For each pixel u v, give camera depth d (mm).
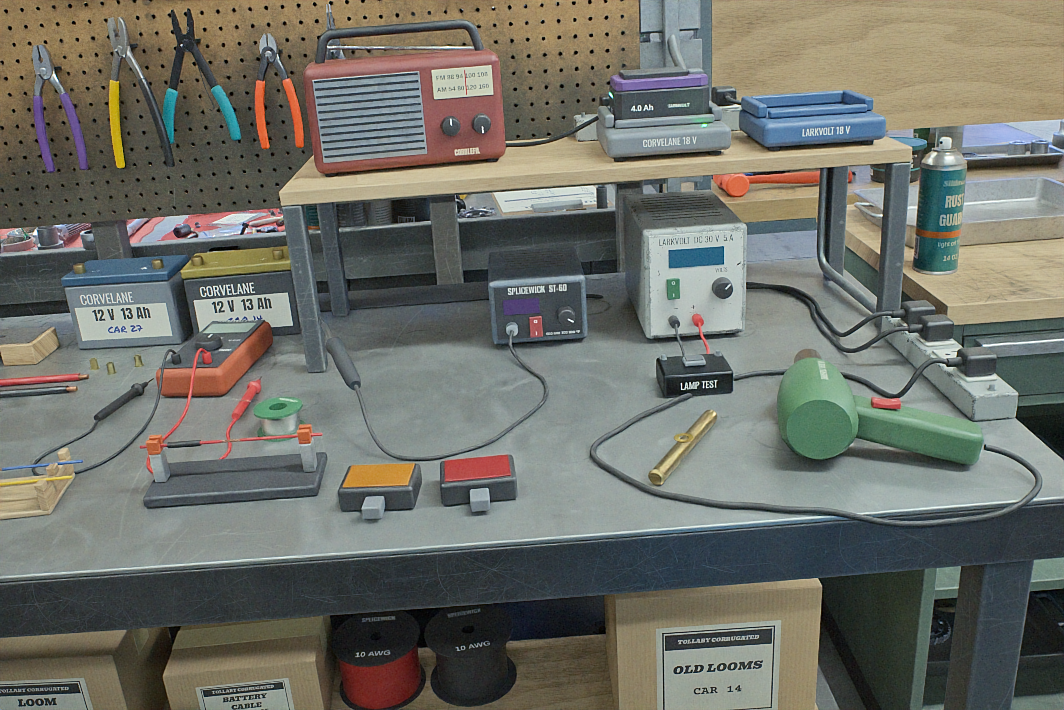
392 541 877
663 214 1296
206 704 1568
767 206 1965
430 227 1746
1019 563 950
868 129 1192
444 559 870
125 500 977
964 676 1013
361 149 1217
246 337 1284
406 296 1519
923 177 1448
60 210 1648
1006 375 1412
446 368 1245
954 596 1555
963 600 1004
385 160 1227
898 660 1667
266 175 1640
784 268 1539
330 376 1245
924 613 1560
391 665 1619
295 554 867
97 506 969
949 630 1905
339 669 1746
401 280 1811
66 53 1557
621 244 1713
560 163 1221
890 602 1687
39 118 1563
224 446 1077
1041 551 892
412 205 1823
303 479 969
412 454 1031
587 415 1092
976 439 912
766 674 1477
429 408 1136
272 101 1597
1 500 980
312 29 1559
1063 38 1871
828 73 1880
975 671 996
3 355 1349
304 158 1632
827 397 921
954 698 1041
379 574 874
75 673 1515
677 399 1099
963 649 1011
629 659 1462
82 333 1384
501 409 1121
